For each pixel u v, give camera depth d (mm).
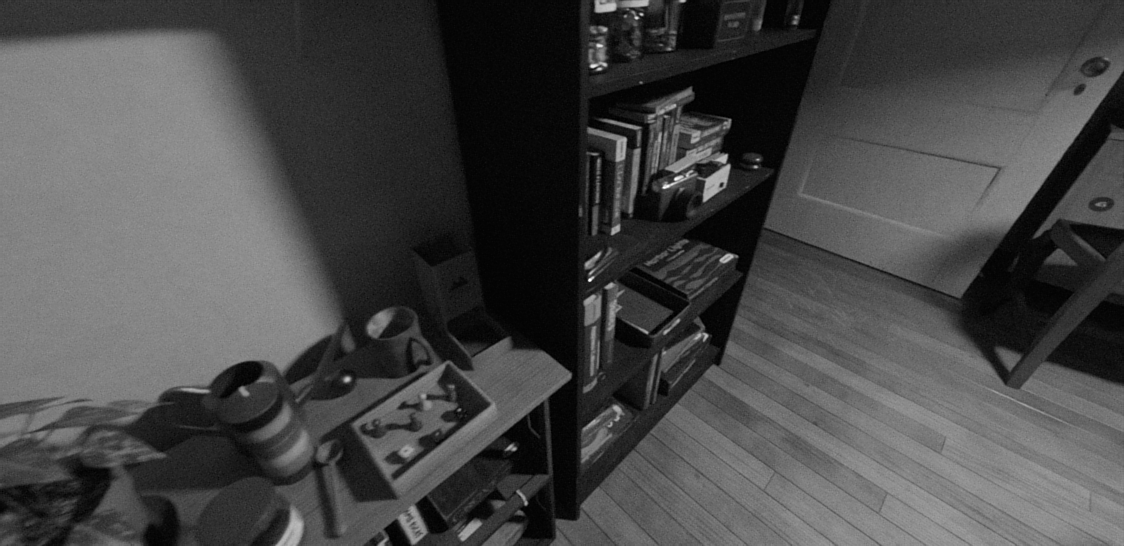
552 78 496
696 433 1322
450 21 598
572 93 482
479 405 636
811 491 1164
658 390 1353
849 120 1847
